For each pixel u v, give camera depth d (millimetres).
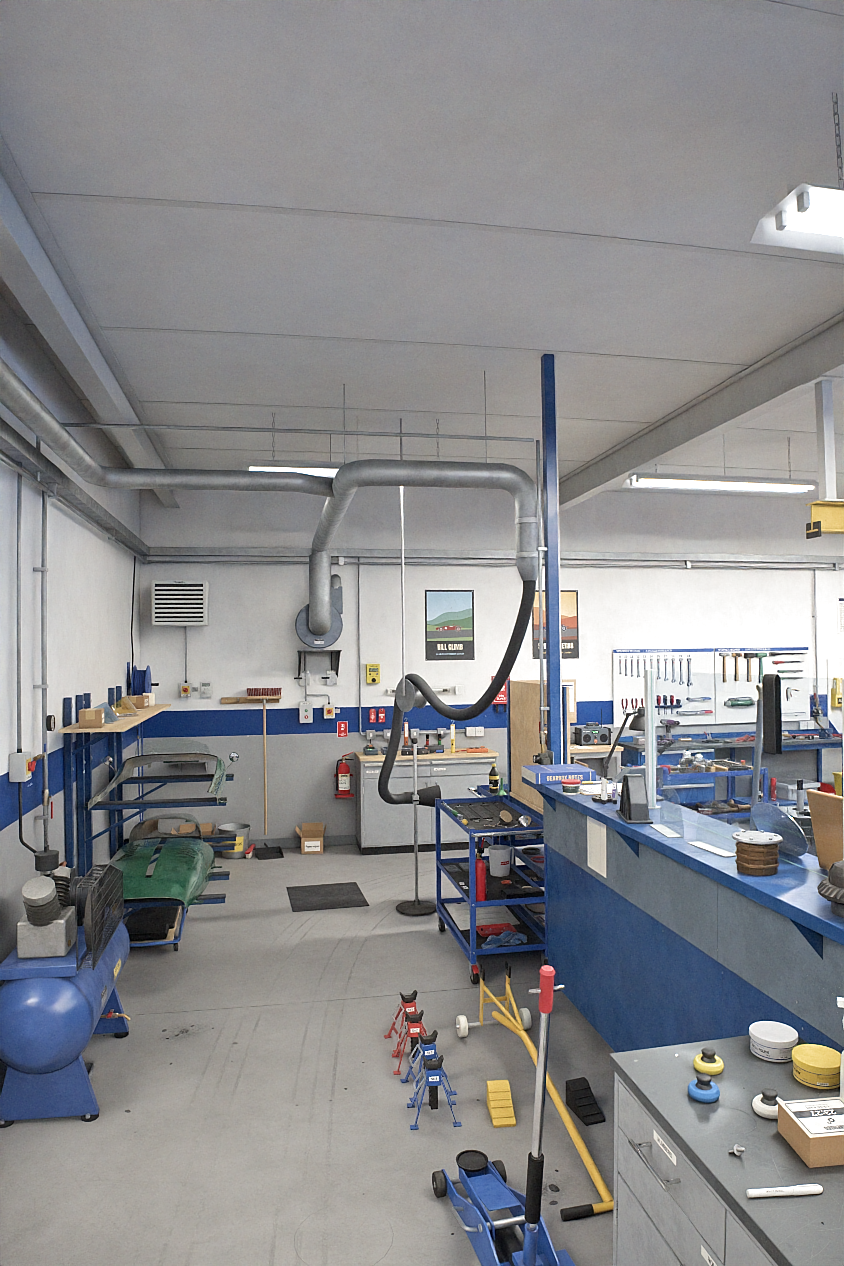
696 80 2189
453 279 3450
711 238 3088
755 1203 1318
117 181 2655
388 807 7269
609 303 3700
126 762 5686
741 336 4090
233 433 5872
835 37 2002
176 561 7342
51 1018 2917
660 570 8292
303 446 6283
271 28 1988
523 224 2992
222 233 3026
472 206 2865
